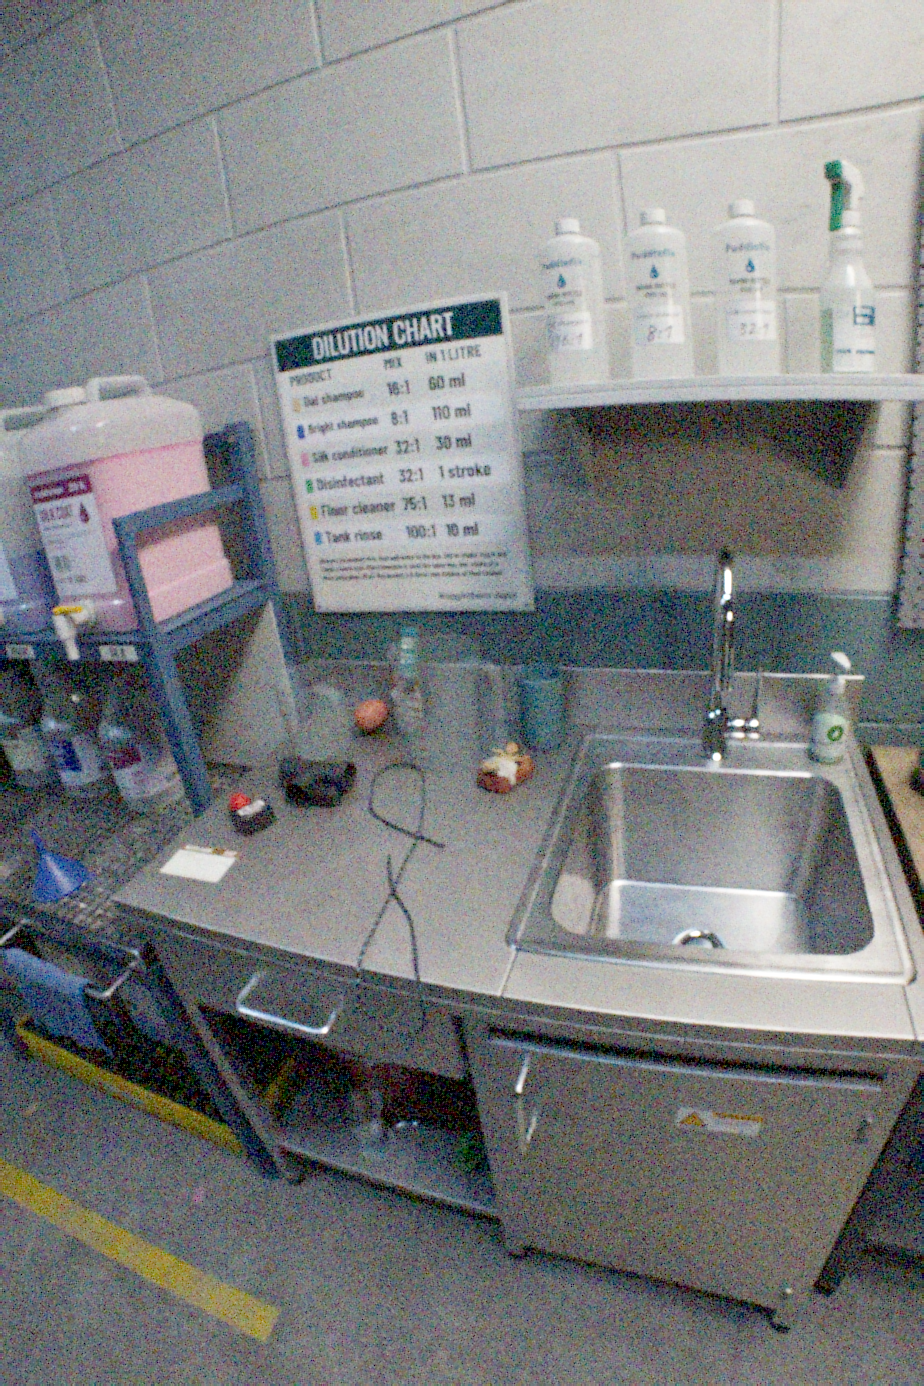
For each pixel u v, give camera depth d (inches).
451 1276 39.40
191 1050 39.72
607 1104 26.93
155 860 35.55
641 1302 36.47
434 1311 37.35
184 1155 49.26
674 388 28.67
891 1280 35.31
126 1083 51.22
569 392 30.29
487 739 45.41
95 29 35.84
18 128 40.33
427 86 31.90
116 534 34.94
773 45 26.38
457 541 43.47
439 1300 37.97
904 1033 19.99
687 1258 31.89
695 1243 30.83
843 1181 25.58
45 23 36.55
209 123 36.29
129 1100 52.94
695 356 34.32
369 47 31.77
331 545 46.63
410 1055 29.73
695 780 39.04
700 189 30.26
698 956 25.41
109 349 45.98
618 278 33.79
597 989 24.75
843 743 36.49
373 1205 44.89
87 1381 34.92
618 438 37.74
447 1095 47.40
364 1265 40.50
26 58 37.96
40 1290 39.58
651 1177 28.83
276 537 48.21
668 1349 33.94
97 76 37.02
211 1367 35.20
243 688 52.90
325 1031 29.06
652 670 42.53
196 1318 37.67
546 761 41.83
